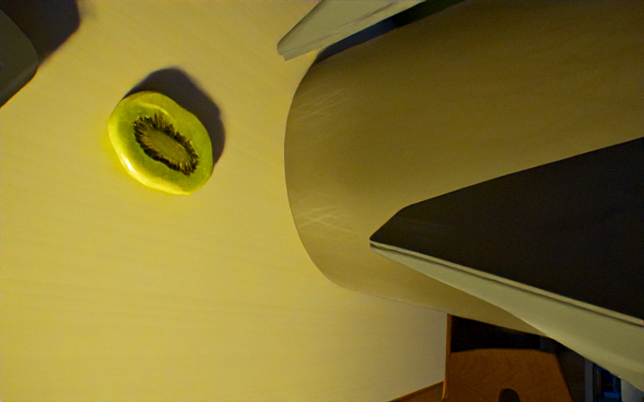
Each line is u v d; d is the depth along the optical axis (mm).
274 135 237
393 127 199
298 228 245
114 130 151
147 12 171
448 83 186
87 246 145
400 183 196
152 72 172
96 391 144
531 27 172
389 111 202
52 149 137
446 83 187
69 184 141
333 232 230
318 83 243
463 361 1180
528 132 161
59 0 140
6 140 125
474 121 175
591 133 147
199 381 183
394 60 213
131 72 164
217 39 204
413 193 193
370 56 229
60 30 140
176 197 179
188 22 189
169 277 174
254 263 218
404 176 194
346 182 215
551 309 53
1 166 124
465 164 177
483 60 180
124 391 153
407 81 201
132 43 164
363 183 209
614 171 67
